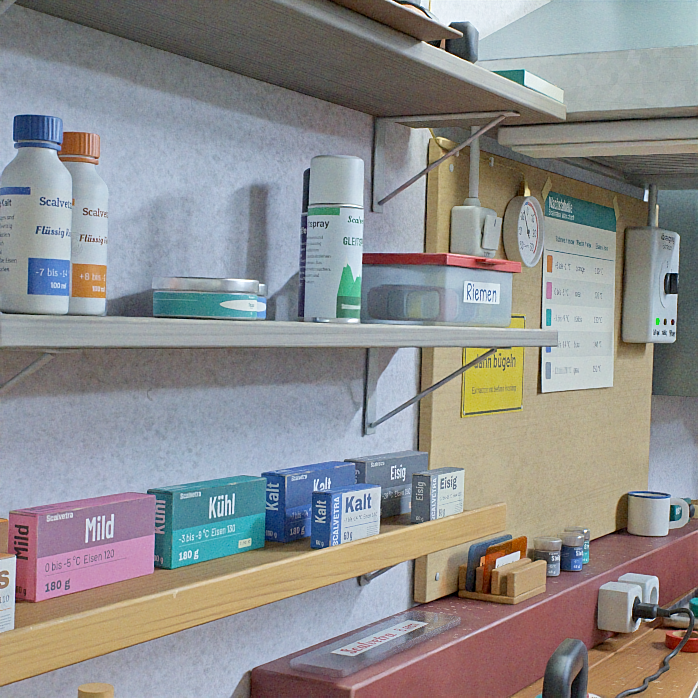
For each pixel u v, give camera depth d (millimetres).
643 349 2428
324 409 1483
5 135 1041
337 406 1508
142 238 1193
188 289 1028
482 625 1591
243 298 1042
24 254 900
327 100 1447
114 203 1158
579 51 1603
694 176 2240
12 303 903
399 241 1625
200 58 1233
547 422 2022
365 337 1145
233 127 1310
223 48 1183
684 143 1613
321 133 1455
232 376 1325
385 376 1606
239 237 1326
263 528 1294
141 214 1191
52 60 1084
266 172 1364
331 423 1498
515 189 1880
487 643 1591
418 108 1481
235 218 1319
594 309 2177
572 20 1769
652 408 2562
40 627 889
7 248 904
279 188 1386
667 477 2668
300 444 1442
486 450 1826
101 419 1154
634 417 2397
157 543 1175
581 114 1611
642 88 1556
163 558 1171
